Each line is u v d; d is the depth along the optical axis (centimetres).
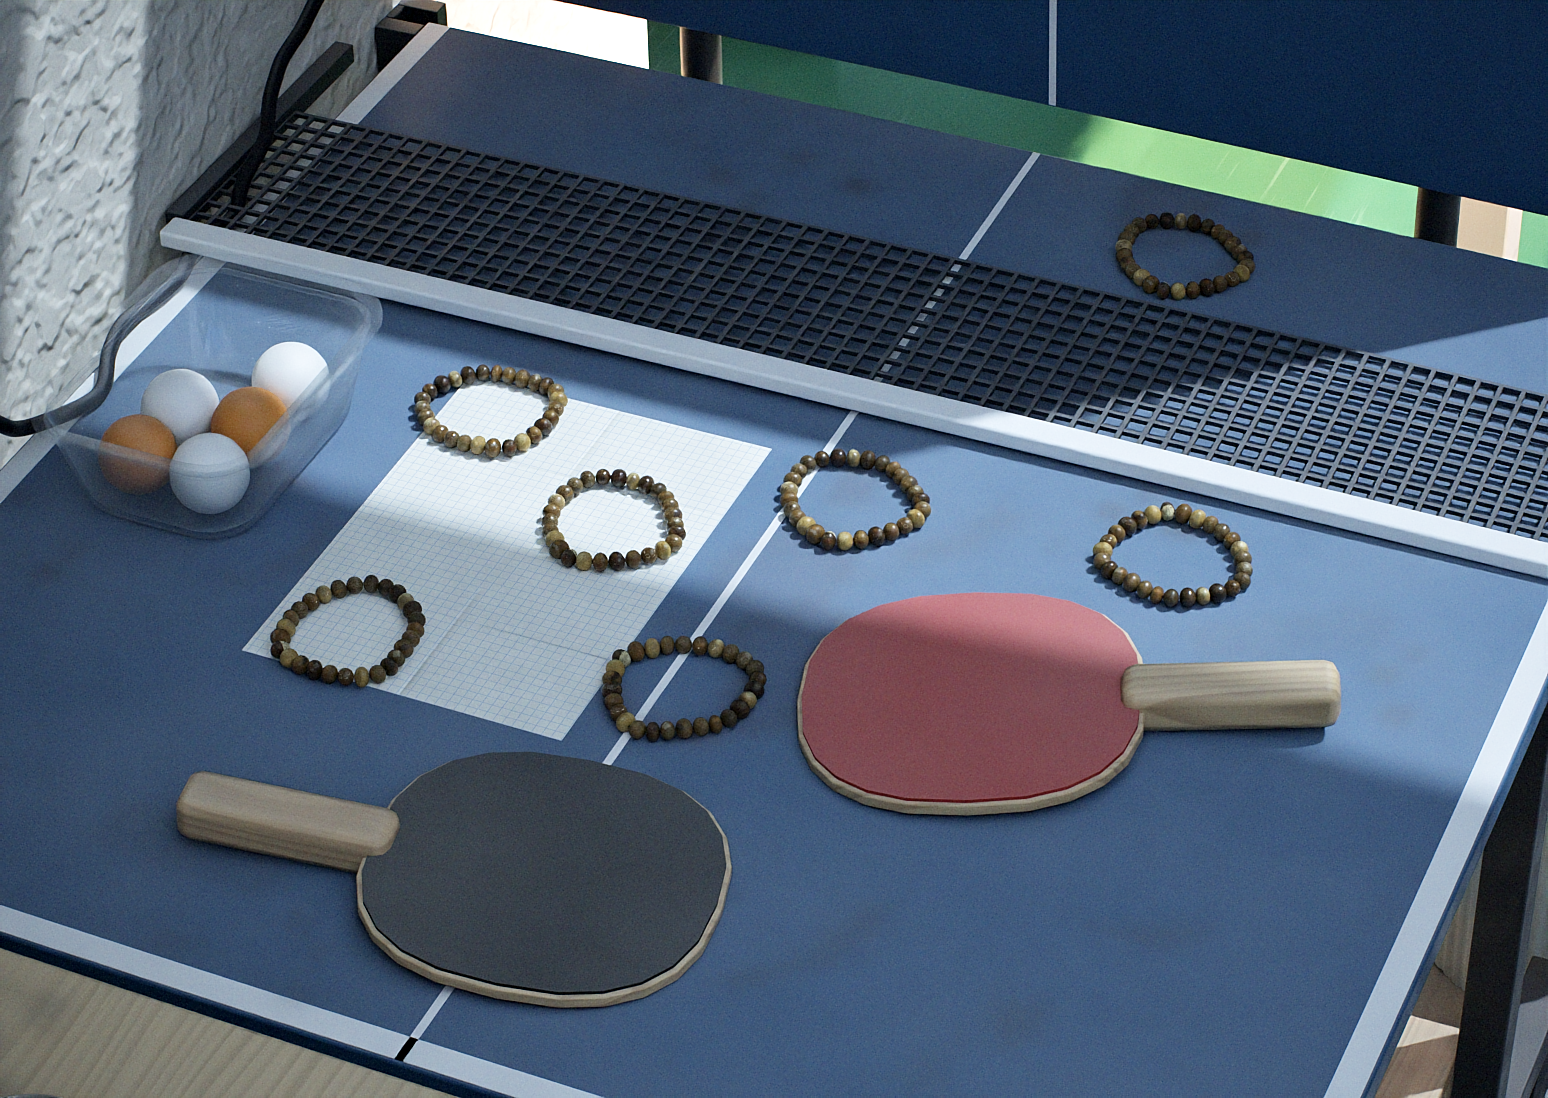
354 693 184.7
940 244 212.4
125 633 188.4
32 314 204.0
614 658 185.3
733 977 169.7
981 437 198.0
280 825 174.0
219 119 217.5
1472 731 181.1
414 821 175.3
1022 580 190.2
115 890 174.6
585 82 225.9
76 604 190.2
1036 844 175.8
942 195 216.1
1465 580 189.6
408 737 182.2
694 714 183.1
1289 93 212.7
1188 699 179.8
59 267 205.3
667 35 330.6
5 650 187.6
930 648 184.7
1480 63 206.4
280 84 215.7
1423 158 211.7
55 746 182.2
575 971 168.7
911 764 178.5
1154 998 168.2
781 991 169.0
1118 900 173.0
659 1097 164.3
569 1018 168.0
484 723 182.9
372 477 197.5
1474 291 208.3
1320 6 208.4
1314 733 181.2
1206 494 194.5
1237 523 193.3
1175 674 180.7
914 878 174.3
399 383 203.6
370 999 169.1
